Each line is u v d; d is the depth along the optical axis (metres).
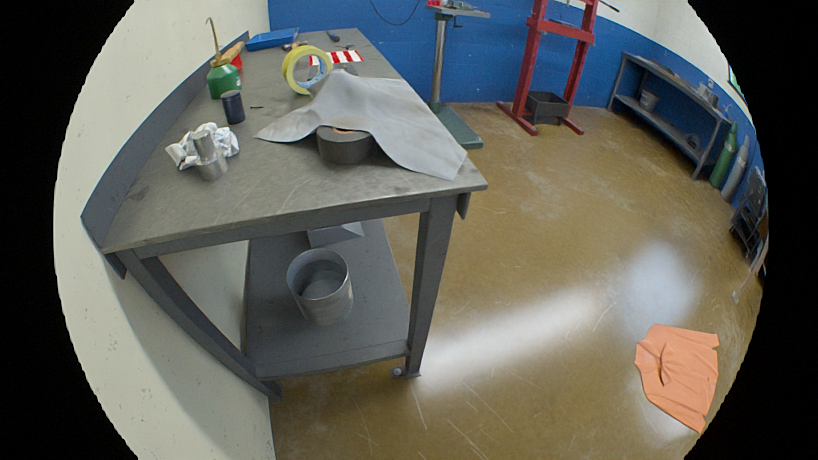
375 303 0.952
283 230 0.395
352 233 1.124
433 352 1.088
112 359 0.249
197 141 0.353
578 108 3.139
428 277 0.573
